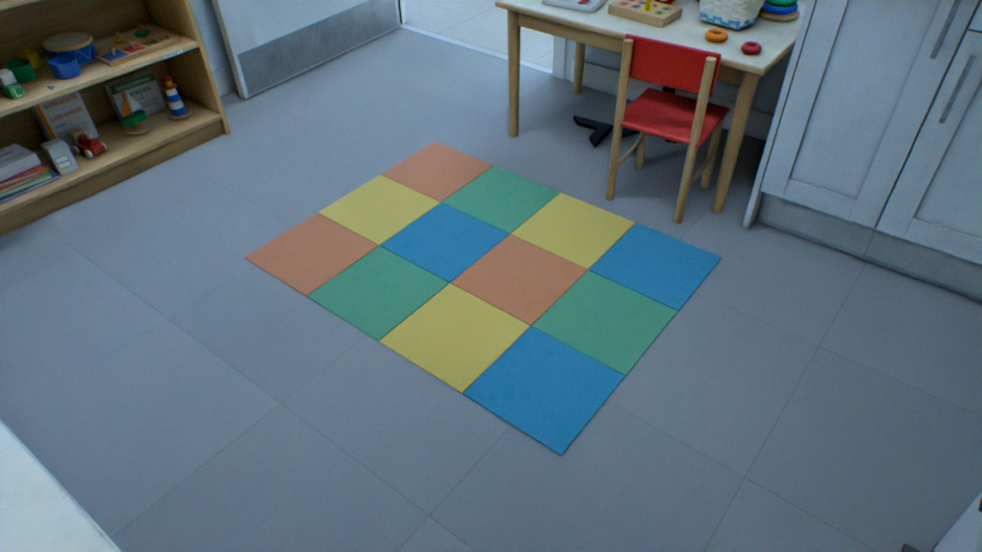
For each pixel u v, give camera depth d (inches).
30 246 86.01
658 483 59.18
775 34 81.27
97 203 93.05
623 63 79.31
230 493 59.13
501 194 93.08
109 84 99.51
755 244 84.21
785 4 83.25
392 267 81.58
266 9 112.46
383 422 64.51
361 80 121.47
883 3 64.73
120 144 98.07
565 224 87.63
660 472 60.00
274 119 110.76
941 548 51.53
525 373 68.59
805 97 73.36
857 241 81.10
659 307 75.62
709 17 83.03
